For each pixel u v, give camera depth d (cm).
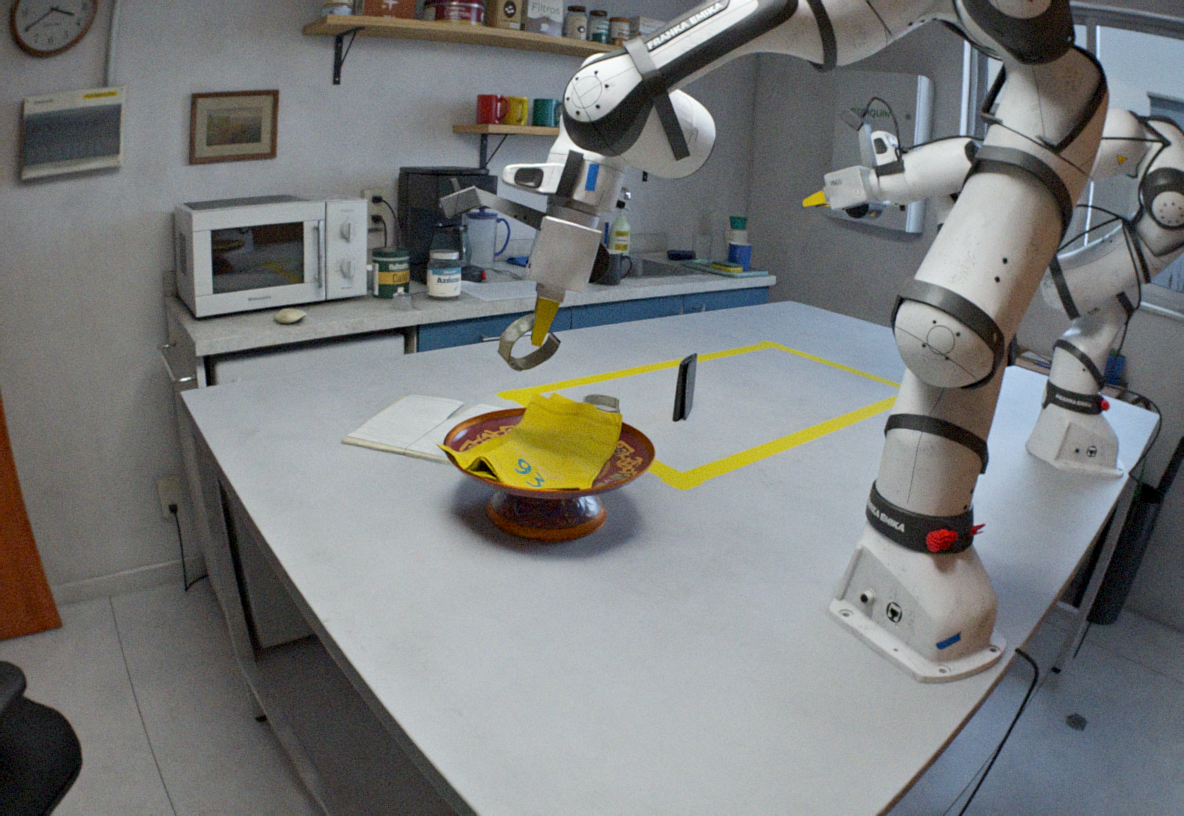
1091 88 49.9
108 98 146.2
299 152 192.8
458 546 85.1
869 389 154.0
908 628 67.2
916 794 138.9
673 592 78.8
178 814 116.9
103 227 161.3
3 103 130.0
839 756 54.2
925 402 69.7
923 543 67.7
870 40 59.8
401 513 91.4
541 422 101.3
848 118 115.8
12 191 139.9
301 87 186.4
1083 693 165.3
